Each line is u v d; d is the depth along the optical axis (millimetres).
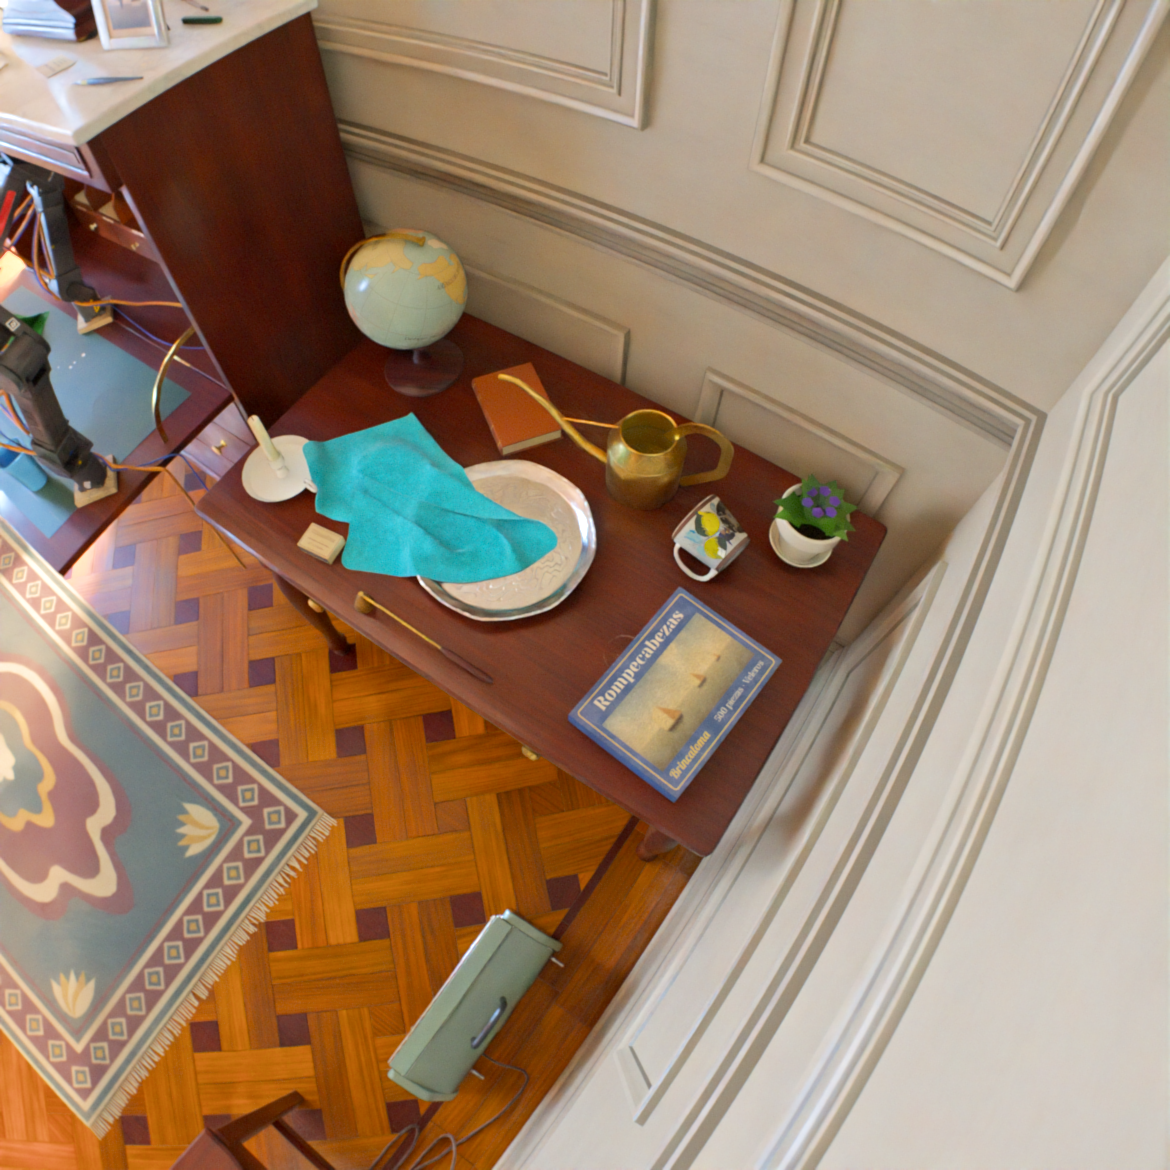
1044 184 650
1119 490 515
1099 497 555
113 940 1524
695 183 939
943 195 744
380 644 1104
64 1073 1365
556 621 1119
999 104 617
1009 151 652
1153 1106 172
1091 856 307
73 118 758
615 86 859
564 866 1651
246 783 1715
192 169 953
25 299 1470
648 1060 947
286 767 1743
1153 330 554
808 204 866
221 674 1849
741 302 1056
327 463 1242
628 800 1001
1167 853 250
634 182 995
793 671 1085
